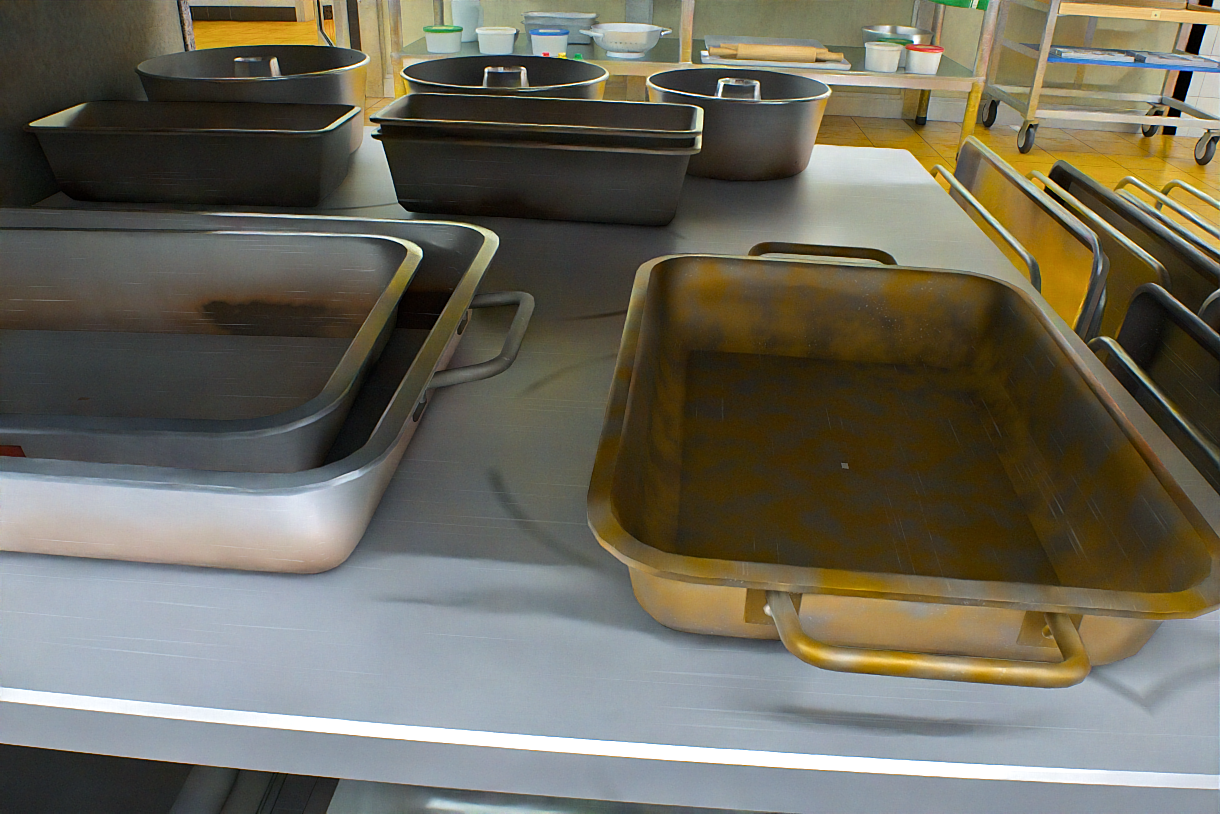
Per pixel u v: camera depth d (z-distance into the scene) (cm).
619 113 77.7
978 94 276.1
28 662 30.8
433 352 39.3
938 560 37.1
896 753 28.6
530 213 73.9
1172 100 319.8
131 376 48.5
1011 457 43.9
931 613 29.9
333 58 98.3
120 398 46.3
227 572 35.4
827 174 90.6
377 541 37.4
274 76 89.2
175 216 55.4
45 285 53.6
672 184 70.8
